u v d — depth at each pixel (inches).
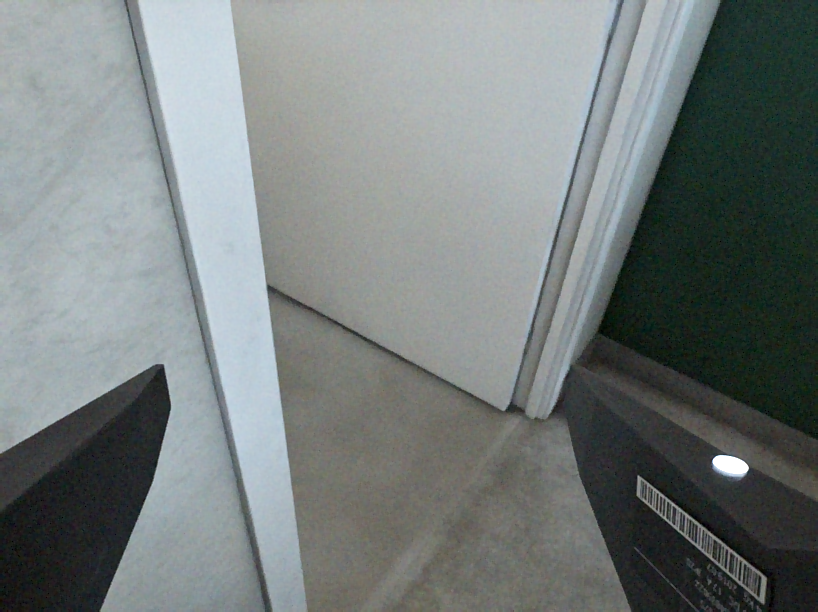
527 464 65.25
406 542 58.39
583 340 68.92
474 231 57.58
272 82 61.32
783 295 59.22
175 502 19.35
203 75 12.68
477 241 58.05
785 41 48.48
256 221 15.95
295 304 80.13
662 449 3.73
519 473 64.42
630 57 43.01
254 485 22.02
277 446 22.12
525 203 52.81
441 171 55.86
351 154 60.79
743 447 68.47
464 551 58.12
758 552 2.95
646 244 64.67
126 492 4.19
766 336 62.43
